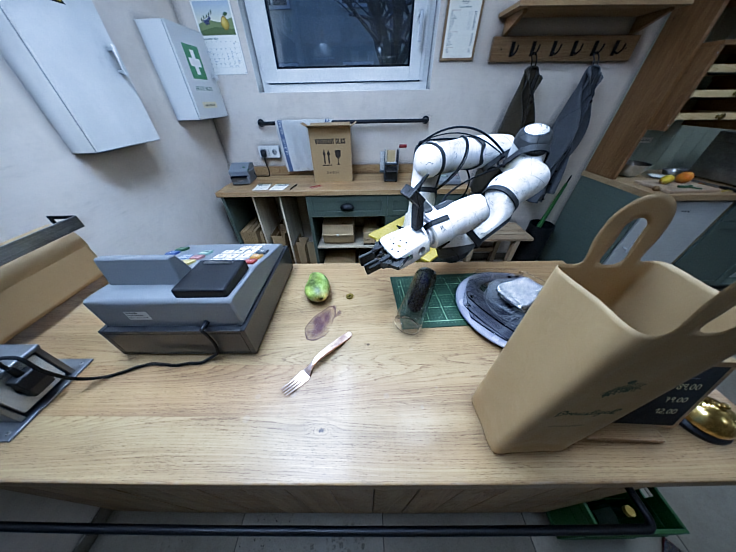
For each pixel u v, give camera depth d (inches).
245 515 37.94
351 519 37.41
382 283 29.43
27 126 29.35
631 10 48.88
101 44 34.27
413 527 18.25
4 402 16.15
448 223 21.63
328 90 64.83
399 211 65.63
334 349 21.84
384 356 21.16
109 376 19.74
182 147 54.87
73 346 22.52
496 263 32.51
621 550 34.20
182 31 47.76
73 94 30.92
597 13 50.65
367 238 73.85
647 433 15.54
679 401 14.78
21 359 15.53
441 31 54.75
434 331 23.31
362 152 71.43
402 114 65.22
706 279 73.80
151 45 45.48
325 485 14.23
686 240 64.60
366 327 23.86
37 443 16.06
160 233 48.76
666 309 9.78
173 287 17.86
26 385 16.55
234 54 57.27
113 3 39.63
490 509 33.03
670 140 68.48
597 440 15.72
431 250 38.07
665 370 8.56
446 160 31.41
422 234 21.88
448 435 16.14
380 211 65.64
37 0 27.37
